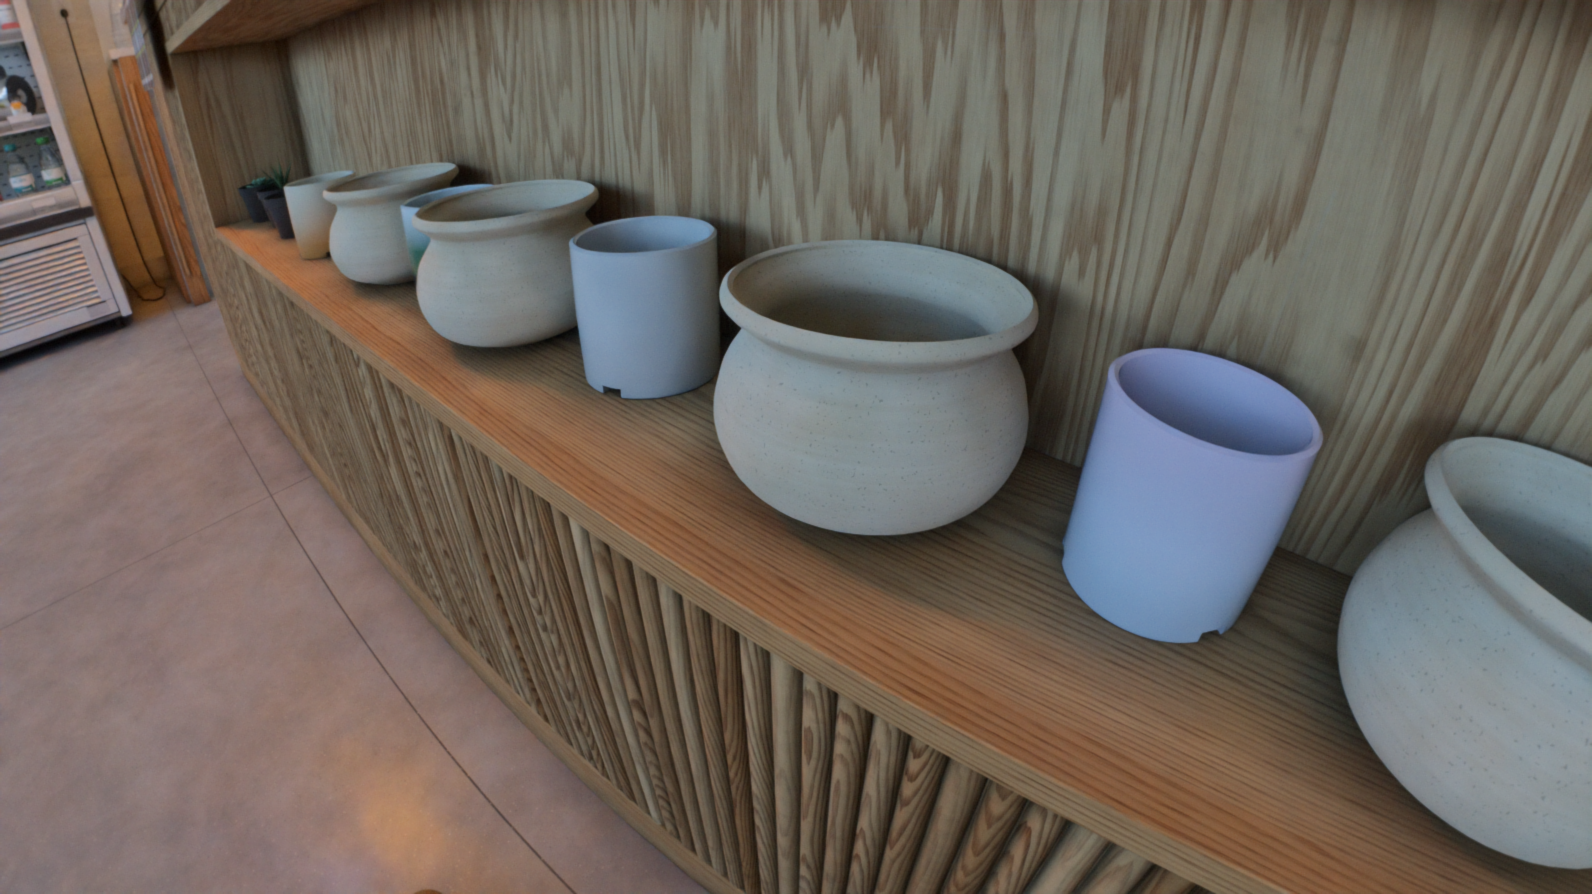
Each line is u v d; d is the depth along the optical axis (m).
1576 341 0.204
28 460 1.091
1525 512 0.217
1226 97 0.262
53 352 1.611
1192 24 0.257
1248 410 0.294
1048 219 0.344
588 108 0.524
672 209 0.512
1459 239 0.223
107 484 1.042
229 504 1.025
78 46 1.702
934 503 0.295
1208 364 0.300
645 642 0.391
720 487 0.365
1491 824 0.154
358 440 0.691
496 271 0.450
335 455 0.852
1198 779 0.216
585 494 0.354
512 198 0.545
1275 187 0.266
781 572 0.311
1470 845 0.177
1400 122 0.220
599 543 0.364
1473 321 0.230
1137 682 0.257
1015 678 0.261
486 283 0.449
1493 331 0.226
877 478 0.285
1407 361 0.256
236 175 0.971
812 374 0.287
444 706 0.736
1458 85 0.200
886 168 0.389
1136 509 0.259
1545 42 0.173
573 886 0.570
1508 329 0.222
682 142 0.477
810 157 0.418
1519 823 0.146
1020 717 0.244
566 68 0.520
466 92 0.630
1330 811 0.198
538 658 0.555
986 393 0.296
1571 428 0.215
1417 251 0.236
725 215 0.482
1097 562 0.284
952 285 0.366
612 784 0.590
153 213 1.939
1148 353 0.299
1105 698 0.251
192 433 1.224
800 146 0.418
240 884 0.505
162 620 0.779
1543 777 0.141
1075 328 0.361
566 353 0.502
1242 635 0.276
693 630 0.336
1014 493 0.369
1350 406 0.281
